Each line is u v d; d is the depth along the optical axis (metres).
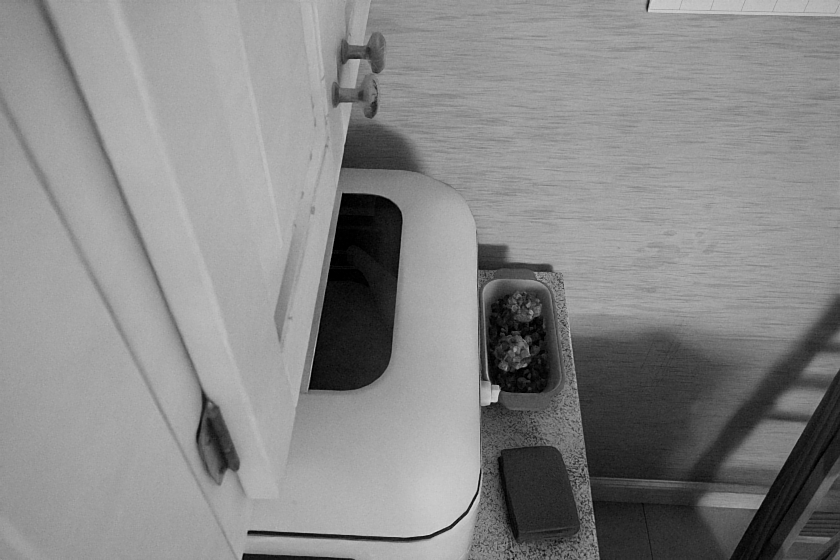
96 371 0.166
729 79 0.925
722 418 1.557
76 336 0.156
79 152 0.194
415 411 0.660
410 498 0.639
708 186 1.063
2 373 0.130
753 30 0.873
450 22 0.882
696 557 1.775
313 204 0.458
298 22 0.392
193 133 0.225
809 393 1.467
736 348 1.363
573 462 0.954
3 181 0.128
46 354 0.144
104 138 0.200
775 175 1.041
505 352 0.998
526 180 1.070
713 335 1.336
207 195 0.241
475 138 1.015
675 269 1.203
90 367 0.163
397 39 0.903
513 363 0.997
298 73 0.397
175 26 0.207
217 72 0.269
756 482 1.777
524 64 0.922
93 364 0.164
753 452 1.664
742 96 0.944
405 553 0.680
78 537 0.161
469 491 0.675
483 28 0.887
